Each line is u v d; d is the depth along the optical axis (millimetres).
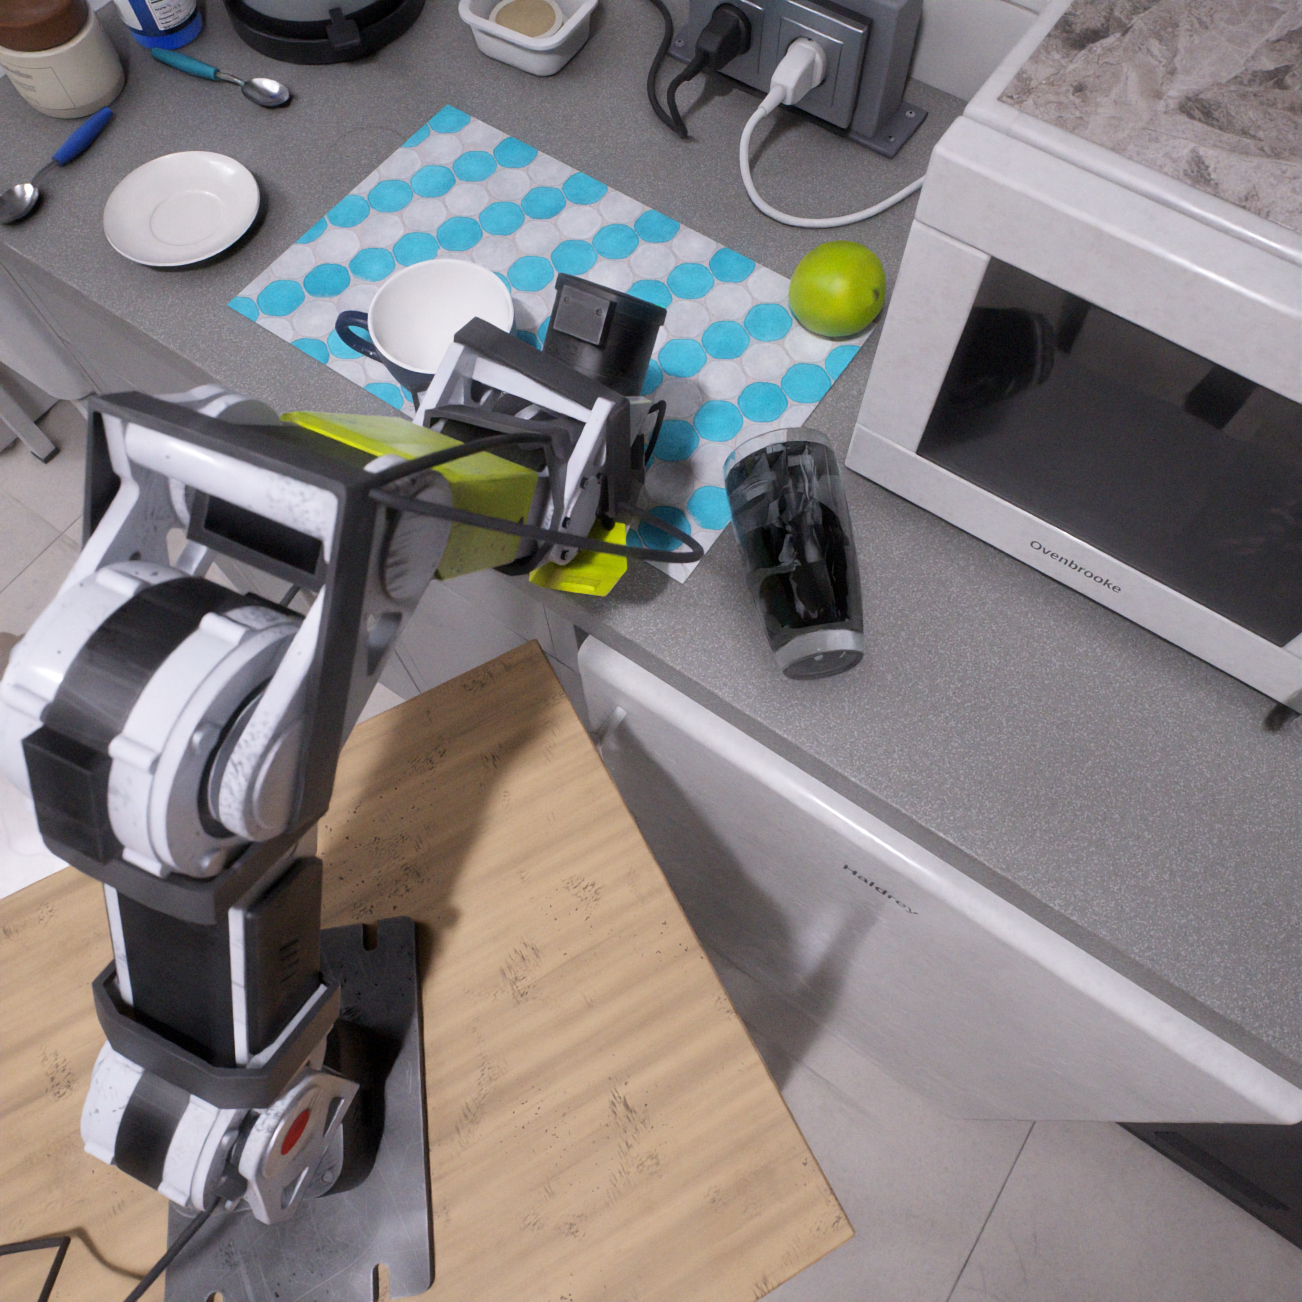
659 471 721
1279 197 456
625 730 798
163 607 275
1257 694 650
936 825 616
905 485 682
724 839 883
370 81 888
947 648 664
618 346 485
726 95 878
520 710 618
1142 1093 729
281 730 276
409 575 310
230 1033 361
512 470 385
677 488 715
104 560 290
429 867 579
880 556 693
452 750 607
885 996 984
